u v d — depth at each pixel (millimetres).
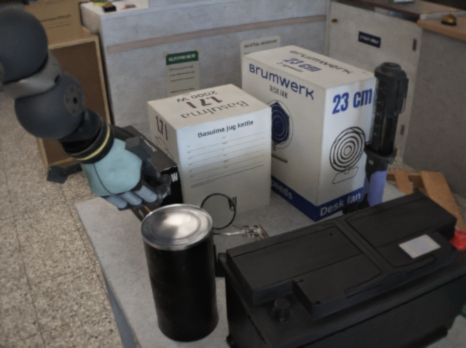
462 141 2256
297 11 2866
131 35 2416
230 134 878
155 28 2465
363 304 537
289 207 1009
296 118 902
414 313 592
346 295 524
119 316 1198
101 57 2501
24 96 422
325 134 852
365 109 884
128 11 2341
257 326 526
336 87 813
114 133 538
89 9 2472
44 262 1988
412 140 2580
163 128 886
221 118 855
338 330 529
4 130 3283
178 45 2582
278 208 1007
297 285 540
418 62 2367
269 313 529
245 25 2713
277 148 994
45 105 427
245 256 587
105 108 2570
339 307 529
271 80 935
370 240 606
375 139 840
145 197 583
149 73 2576
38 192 2505
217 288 799
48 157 2527
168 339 701
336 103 831
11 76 397
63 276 1909
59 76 435
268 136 926
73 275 1916
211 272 659
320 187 915
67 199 2437
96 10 2419
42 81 418
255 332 566
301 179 953
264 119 901
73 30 2281
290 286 553
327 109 825
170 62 2608
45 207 2373
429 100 2379
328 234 621
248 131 896
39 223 2248
